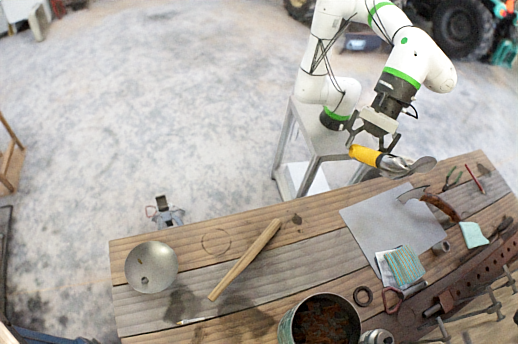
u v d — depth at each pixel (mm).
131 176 1940
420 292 710
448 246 757
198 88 2625
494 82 3868
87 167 1950
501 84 3907
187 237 767
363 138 1288
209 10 3944
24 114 2260
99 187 1856
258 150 2194
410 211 880
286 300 683
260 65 2979
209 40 3273
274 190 1978
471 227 856
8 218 1566
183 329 615
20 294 1314
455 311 670
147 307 638
